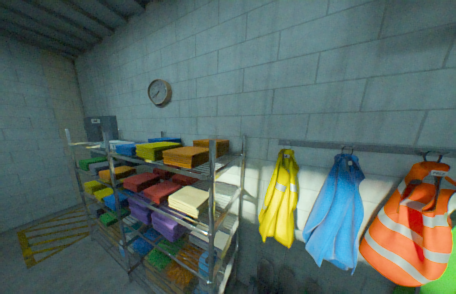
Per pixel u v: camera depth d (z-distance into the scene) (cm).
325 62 57.6
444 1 41.4
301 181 71.0
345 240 51.5
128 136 150.5
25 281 104.0
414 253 47.0
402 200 49.8
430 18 43.2
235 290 100.9
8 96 143.9
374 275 63.0
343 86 56.2
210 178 43.0
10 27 123.7
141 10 102.7
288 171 63.5
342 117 58.2
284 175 63.7
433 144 47.5
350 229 51.5
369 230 56.4
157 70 108.5
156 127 122.8
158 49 103.7
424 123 47.7
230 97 81.9
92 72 164.4
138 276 99.9
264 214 78.3
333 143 61.0
